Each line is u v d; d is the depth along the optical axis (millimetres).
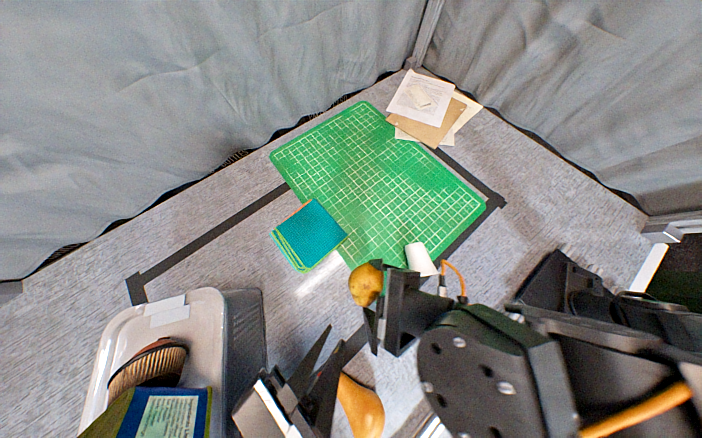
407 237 423
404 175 490
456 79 632
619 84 381
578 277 358
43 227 351
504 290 381
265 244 420
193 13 275
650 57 337
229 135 464
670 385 85
